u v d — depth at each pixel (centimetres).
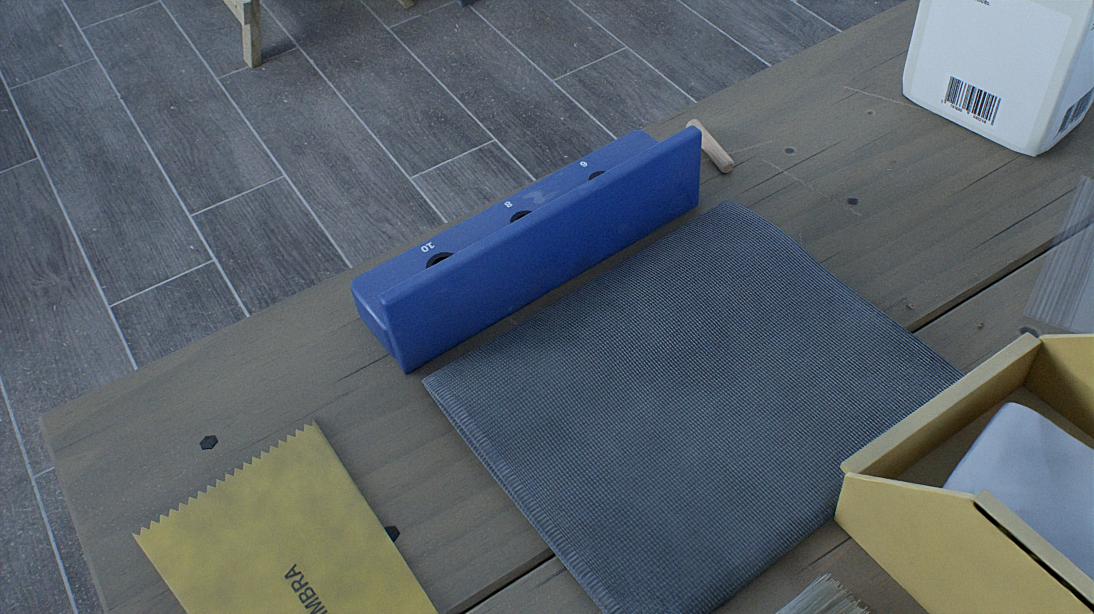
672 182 47.4
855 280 46.0
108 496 41.0
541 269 45.3
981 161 50.7
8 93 199.1
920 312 44.5
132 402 44.1
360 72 196.2
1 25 215.6
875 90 55.0
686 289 44.8
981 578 31.7
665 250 47.1
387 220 167.7
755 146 52.7
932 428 37.7
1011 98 49.3
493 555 38.1
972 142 51.7
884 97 54.6
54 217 173.6
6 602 126.2
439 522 39.1
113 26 212.7
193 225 170.1
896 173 50.5
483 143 179.5
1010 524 29.4
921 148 51.7
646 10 203.8
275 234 167.2
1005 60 48.3
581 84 189.0
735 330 43.6
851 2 200.4
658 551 37.0
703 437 40.1
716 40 195.3
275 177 176.9
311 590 37.4
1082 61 46.7
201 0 217.3
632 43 196.6
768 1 202.8
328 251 163.7
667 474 39.1
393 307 40.8
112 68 202.4
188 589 37.8
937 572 33.7
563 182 48.6
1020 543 29.2
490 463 39.5
